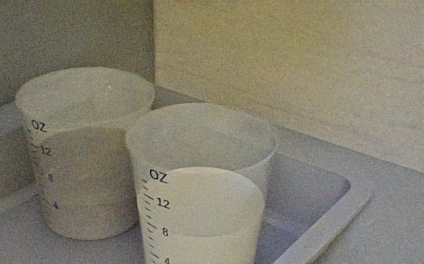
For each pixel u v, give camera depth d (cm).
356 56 68.4
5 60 65.9
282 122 77.3
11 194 50.9
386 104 68.4
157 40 84.3
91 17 73.7
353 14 66.8
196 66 82.0
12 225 48.4
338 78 70.6
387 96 68.0
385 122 69.2
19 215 49.5
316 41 70.5
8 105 66.8
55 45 70.6
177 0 79.9
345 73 69.9
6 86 67.0
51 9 68.8
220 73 80.1
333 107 72.3
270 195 49.4
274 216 49.4
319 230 39.8
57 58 71.4
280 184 48.7
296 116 75.7
